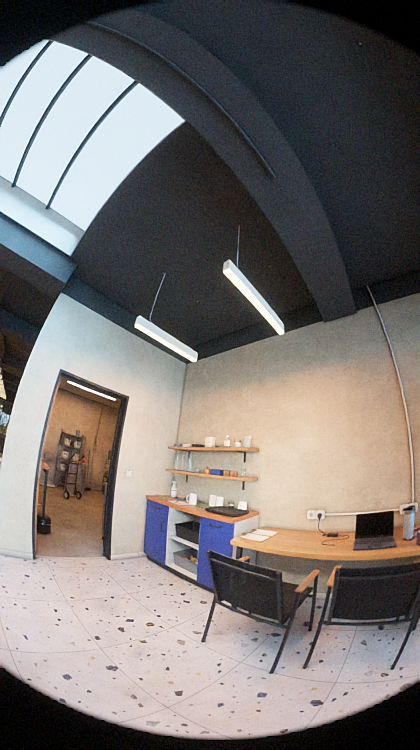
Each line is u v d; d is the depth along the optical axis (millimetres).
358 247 1687
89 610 739
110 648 424
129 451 2432
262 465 2154
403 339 1671
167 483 2740
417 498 1101
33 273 1723
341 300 1973
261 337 2847
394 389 1599
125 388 2608
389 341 1751
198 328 3202
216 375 3094
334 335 2197
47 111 578
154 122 1066
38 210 1549
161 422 2943
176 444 2801
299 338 2474
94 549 1851
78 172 1389
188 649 581
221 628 847
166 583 1485
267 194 1153
